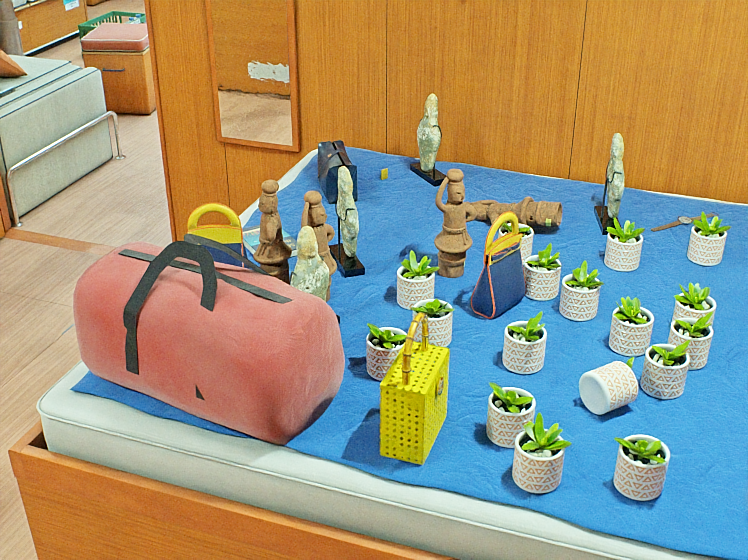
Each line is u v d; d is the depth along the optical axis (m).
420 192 2.660
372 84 2.901
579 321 2.058
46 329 3.167
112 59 4.893
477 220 2.501
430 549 1.617
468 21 2.703
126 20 6.868
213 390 1.661
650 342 1.984
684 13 2.488
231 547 1.743
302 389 1.661
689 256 2.297
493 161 2.886
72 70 4.250
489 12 2.670
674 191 2.733
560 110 2.736
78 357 3.020
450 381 1.864
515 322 1.909
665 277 2.229
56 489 1.847
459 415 1.768
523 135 2.812
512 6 2.639
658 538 1.485
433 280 2.087
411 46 2.799
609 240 2.240
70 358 3.015
